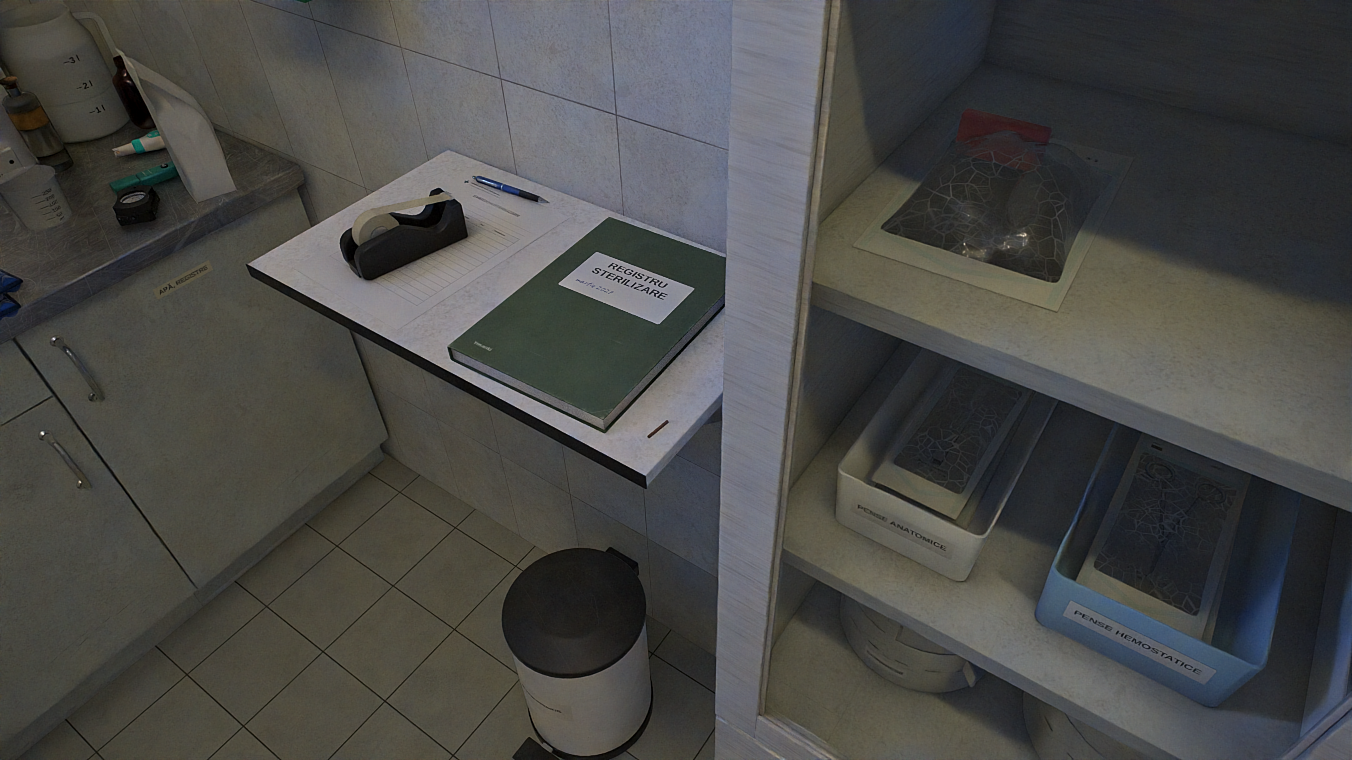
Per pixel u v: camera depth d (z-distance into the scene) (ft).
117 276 4.622
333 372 6.308
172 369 5.228
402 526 6.907
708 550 5.215
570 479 5.728
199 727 5.724
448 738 5.638
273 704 5.831
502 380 3.047
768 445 1.943
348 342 6.317
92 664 5.556
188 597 6.261
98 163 5.342
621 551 5.916
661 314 3.206
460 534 6.838
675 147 3.471
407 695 5.860
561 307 3.248
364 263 3.444
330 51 4.465
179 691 5.912
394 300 3.414
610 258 3.475
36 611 5.097
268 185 5.160
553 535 6.426
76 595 5.274
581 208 3.887
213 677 5.983
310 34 4.480
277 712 5.789
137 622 5.721
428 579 6.536
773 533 2.141
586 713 5.042
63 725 5.751
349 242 3.504
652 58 3.275
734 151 1.508
